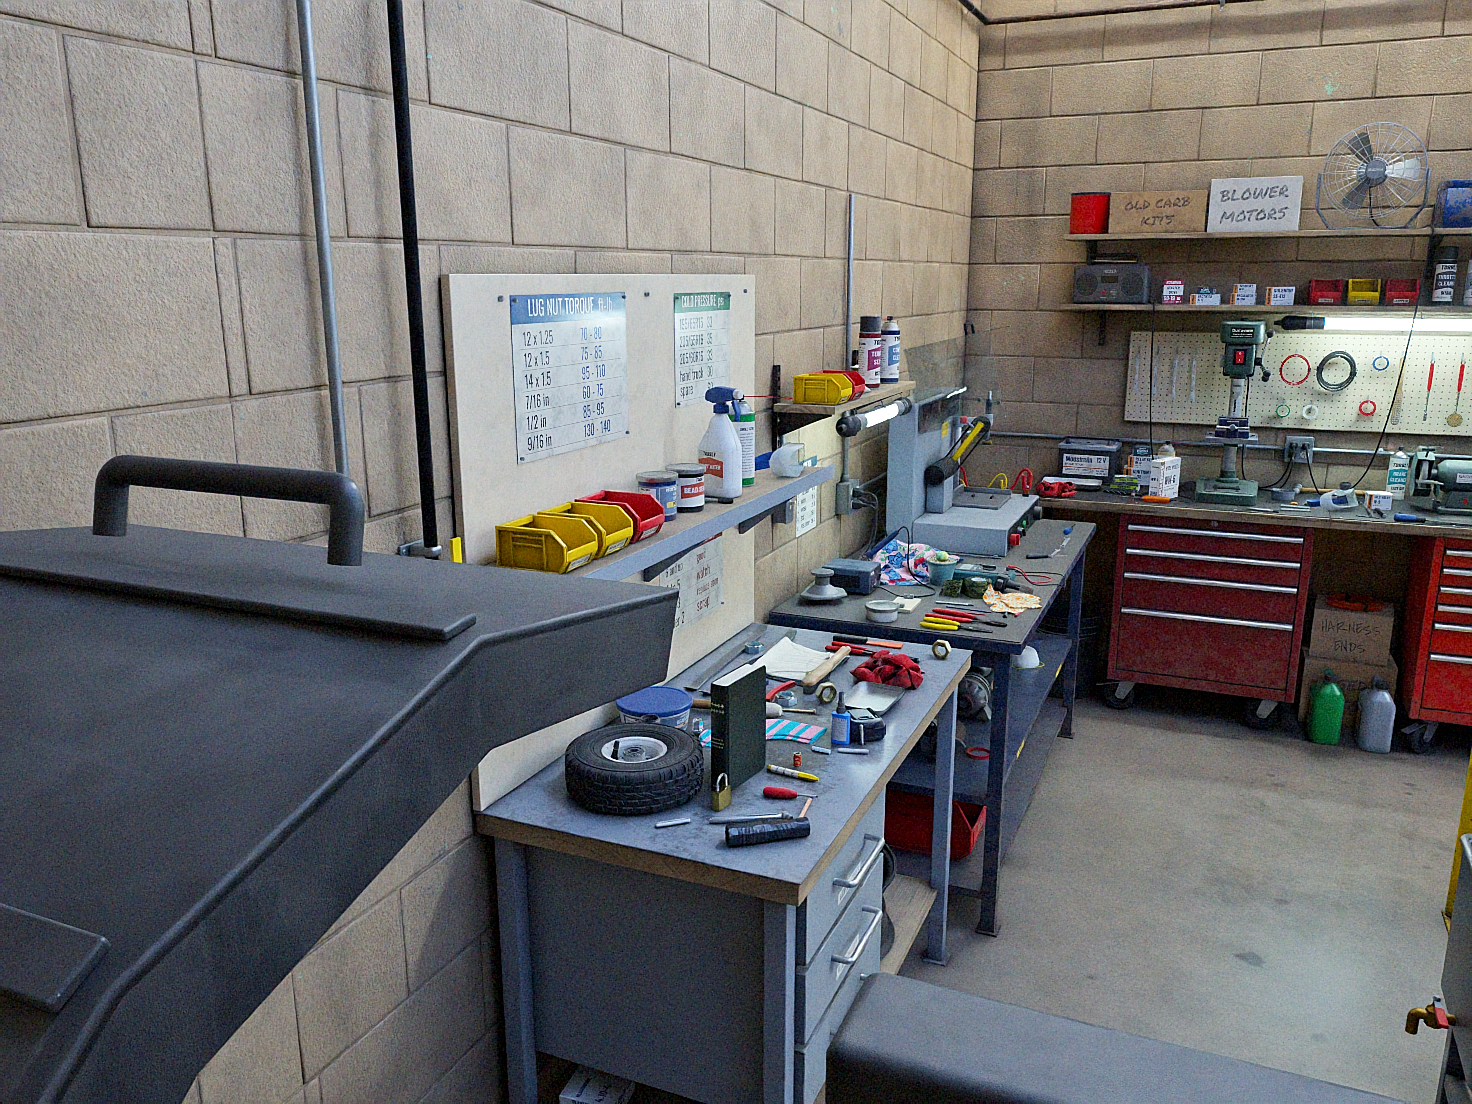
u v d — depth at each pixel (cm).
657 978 200.1
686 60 249.0
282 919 39.8
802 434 337.4
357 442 166.3
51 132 120.0
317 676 47.7
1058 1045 63.0
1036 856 358.4
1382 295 452.6
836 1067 63.0
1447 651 419.5
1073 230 473.7
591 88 214.6
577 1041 211.1
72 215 123.0
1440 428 452.5
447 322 180.4
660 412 248.0
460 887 200.4
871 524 412.2
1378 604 457.7
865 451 396.9
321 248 152.6
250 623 52.5
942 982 294.6
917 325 444.2
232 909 37.7
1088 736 451.8
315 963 168.6
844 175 349.8
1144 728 459.6
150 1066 35.2
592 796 199.0
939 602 327.5
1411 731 429.0
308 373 156.2
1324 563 482.4
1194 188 471.4
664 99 241.0
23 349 119.4
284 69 147.5
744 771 211.2
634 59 228.1
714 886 183.7
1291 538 430.6
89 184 124.4
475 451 188.7
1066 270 498.7
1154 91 469.5
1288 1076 60.5
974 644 297.5
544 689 54.1
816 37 317.5
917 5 403.4
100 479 67.0
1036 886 340.8
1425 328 430.1
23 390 119.8
